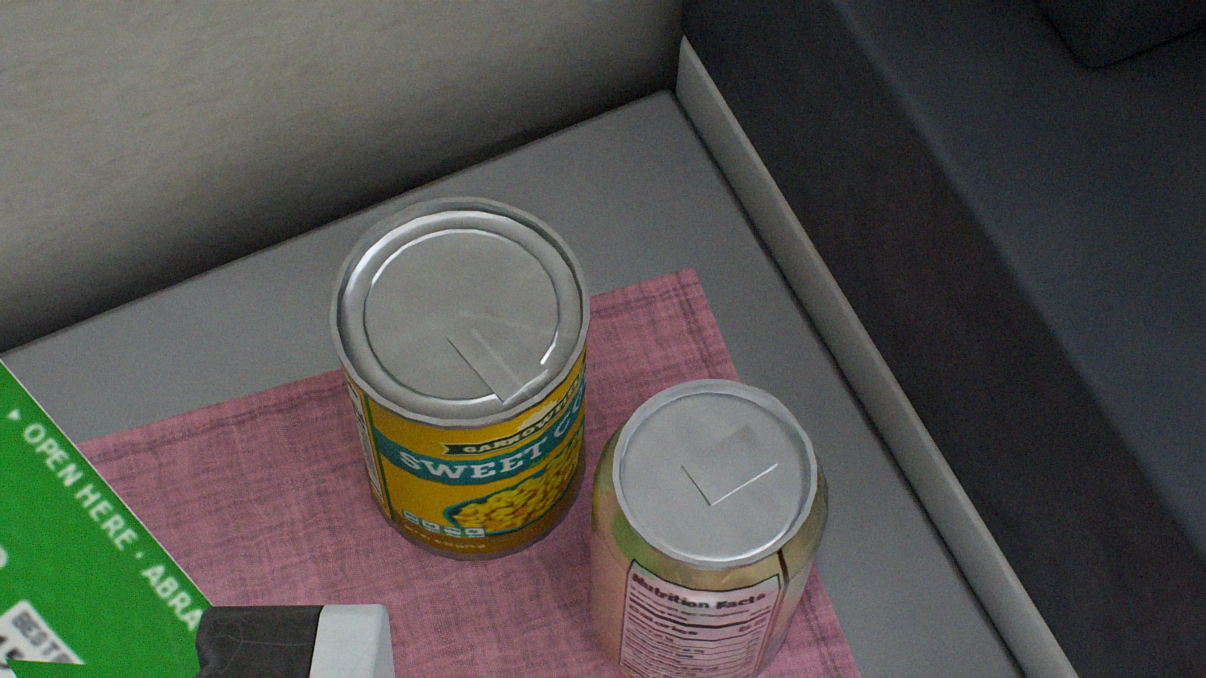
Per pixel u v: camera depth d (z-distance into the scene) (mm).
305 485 644
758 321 674
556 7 679
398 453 565
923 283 567
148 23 586
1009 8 545
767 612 535
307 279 680
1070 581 554
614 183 698
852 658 619
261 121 657
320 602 626
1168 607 501
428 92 688
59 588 323
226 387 661
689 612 522
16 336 703
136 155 641
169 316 673
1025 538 573
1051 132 526
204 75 621
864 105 555
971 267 530
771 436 523
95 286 698
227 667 147
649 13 709
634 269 683
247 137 661
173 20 591
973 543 616
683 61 694
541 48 697
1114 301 503
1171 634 505
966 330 551
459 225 564
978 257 523
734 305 677
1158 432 487
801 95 598
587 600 626
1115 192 518
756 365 666
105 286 701
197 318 673
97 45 584
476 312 551
